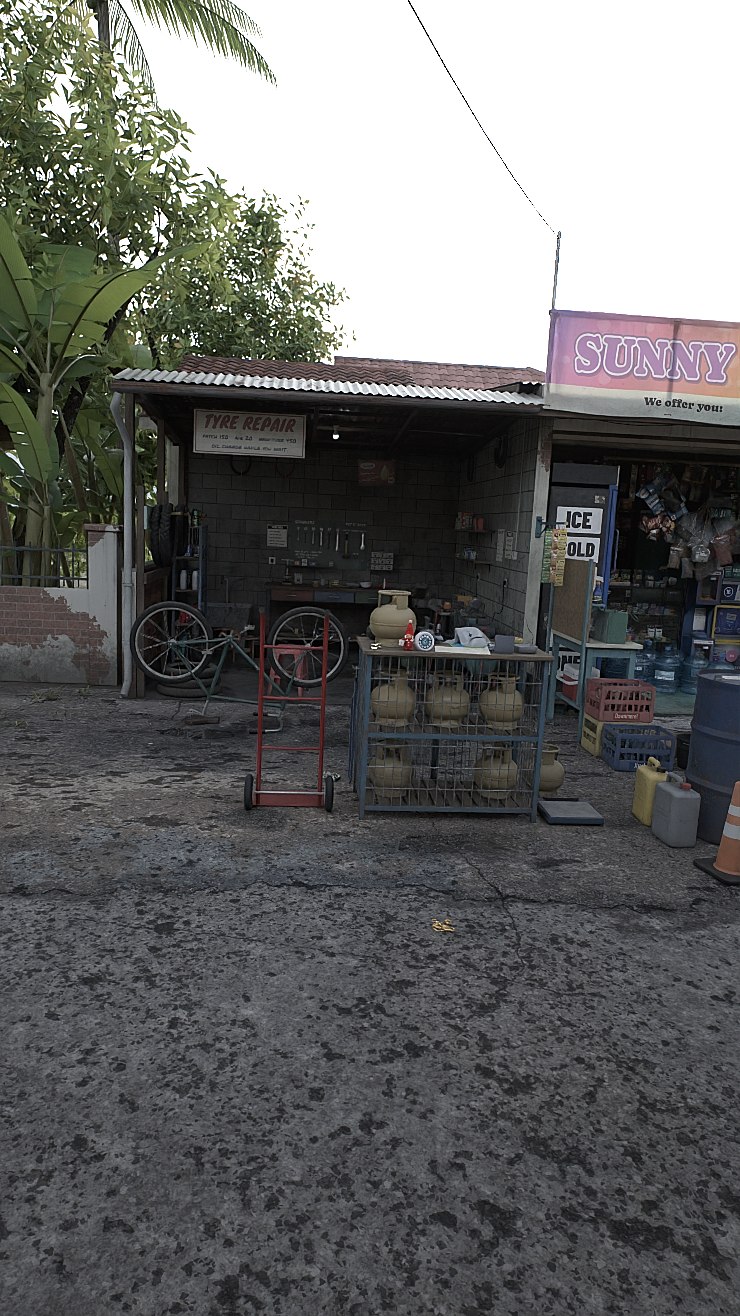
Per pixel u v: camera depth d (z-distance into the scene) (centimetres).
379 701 430.1
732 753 418.0
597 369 630.8
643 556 1241.3
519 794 468.9
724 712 419.1
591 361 629.7
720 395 641.1
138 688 708.7
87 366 901.2
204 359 1344.6
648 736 550.3
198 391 608.9
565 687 685.1
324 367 1361.4
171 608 615.0
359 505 1010.7
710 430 705.8
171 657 898.2
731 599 901.1
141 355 1398.7
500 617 793.4
